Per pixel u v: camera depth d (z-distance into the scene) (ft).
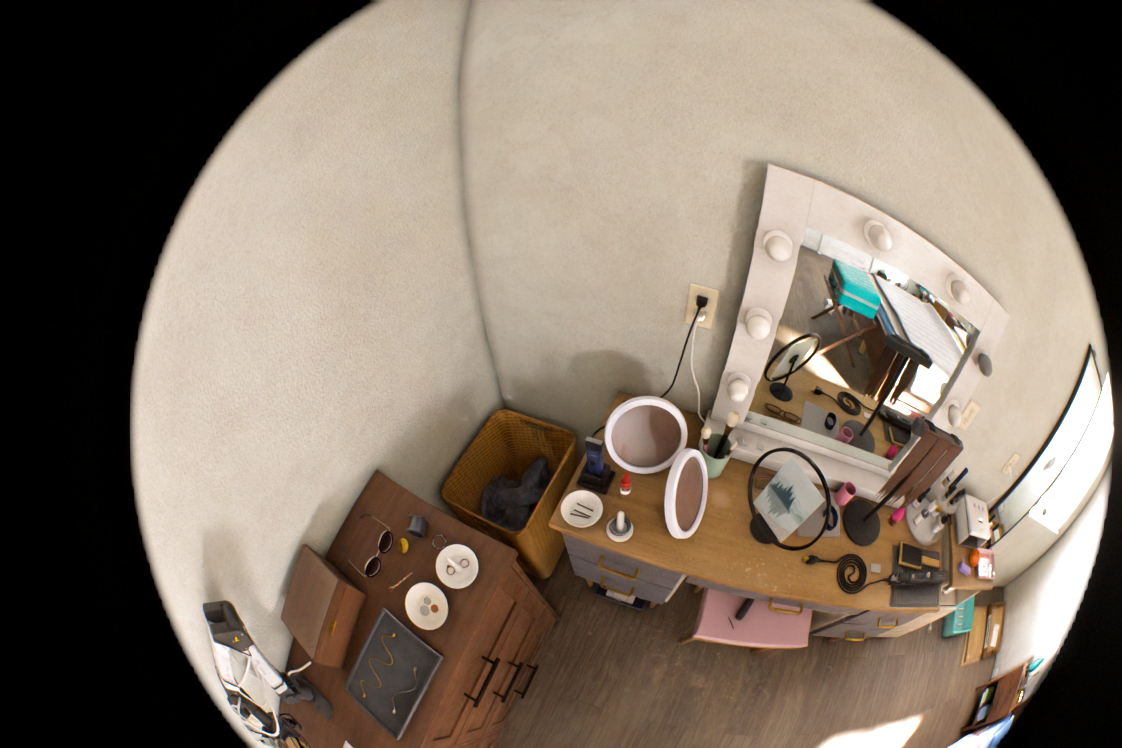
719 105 1.383
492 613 2.196
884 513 2.787
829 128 1.169
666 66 1.212
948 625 3.252
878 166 1.187
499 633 2.440
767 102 1.223
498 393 4.446
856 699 3.084
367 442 2.444
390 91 0.903
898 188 1.216
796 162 1.514
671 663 4.019
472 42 0.996
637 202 2.201
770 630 3.002
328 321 1.688
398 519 2.321
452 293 2.985
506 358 3.984
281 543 1.443
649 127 1.686
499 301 3.370
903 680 2.988
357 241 1.642
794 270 1.970
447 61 1.073
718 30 0.788
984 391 1.749
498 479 4.793
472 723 2.115
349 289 1.779
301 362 1.537
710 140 1.637
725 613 3.172
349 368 2.050
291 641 1.275
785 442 3.164
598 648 4.161
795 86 1.007
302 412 1.648
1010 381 1.433
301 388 1.594
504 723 3.014
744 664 3.933
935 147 0.692
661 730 3.290
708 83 1.253
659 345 3.130
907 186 1.152
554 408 4.345
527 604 2.915
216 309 0.564
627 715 3.469
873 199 1.413
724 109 1.397
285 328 1.292
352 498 2.335
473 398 3.935
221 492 0.811
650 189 2.087
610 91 1.491
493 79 1.433
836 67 0.668
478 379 3.922
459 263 2.899
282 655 1.067
